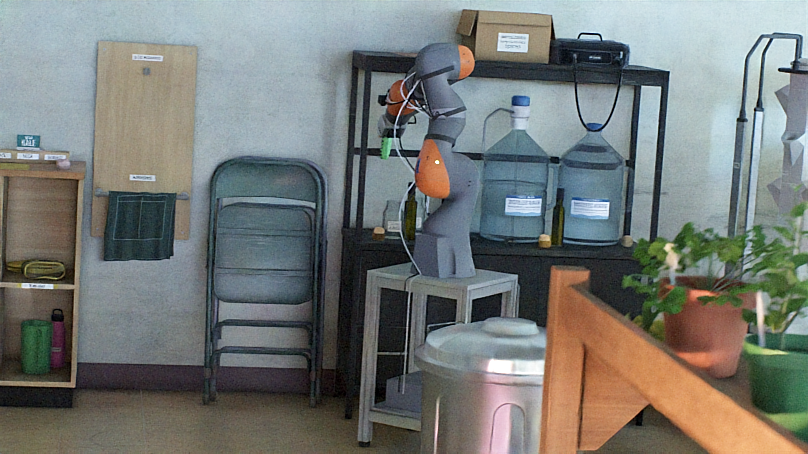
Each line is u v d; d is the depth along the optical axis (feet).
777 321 6.638
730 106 26.124
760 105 25.946
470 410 17.252
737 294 7.423
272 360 25.645
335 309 25.680
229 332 25.504
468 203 22.696
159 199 24.806
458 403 17.309
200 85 24.994
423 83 22.660
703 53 25.963
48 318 25.028
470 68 22.841
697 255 7.627
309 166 25.200
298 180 25.221
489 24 24.264
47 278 24.124
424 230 22.765
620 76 24.269
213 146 25.130
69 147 24.848
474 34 24.330
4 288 24.851
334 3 25.111
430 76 22.623
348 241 24.627
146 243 24.835
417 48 25.360
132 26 24.757
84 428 23.095
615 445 23.853
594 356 8.286
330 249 25.556
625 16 25.728
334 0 25.106
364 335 22.858
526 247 24.527
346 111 25.333
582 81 24.260
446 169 22.488
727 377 7.713
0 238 23.562
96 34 24.701
